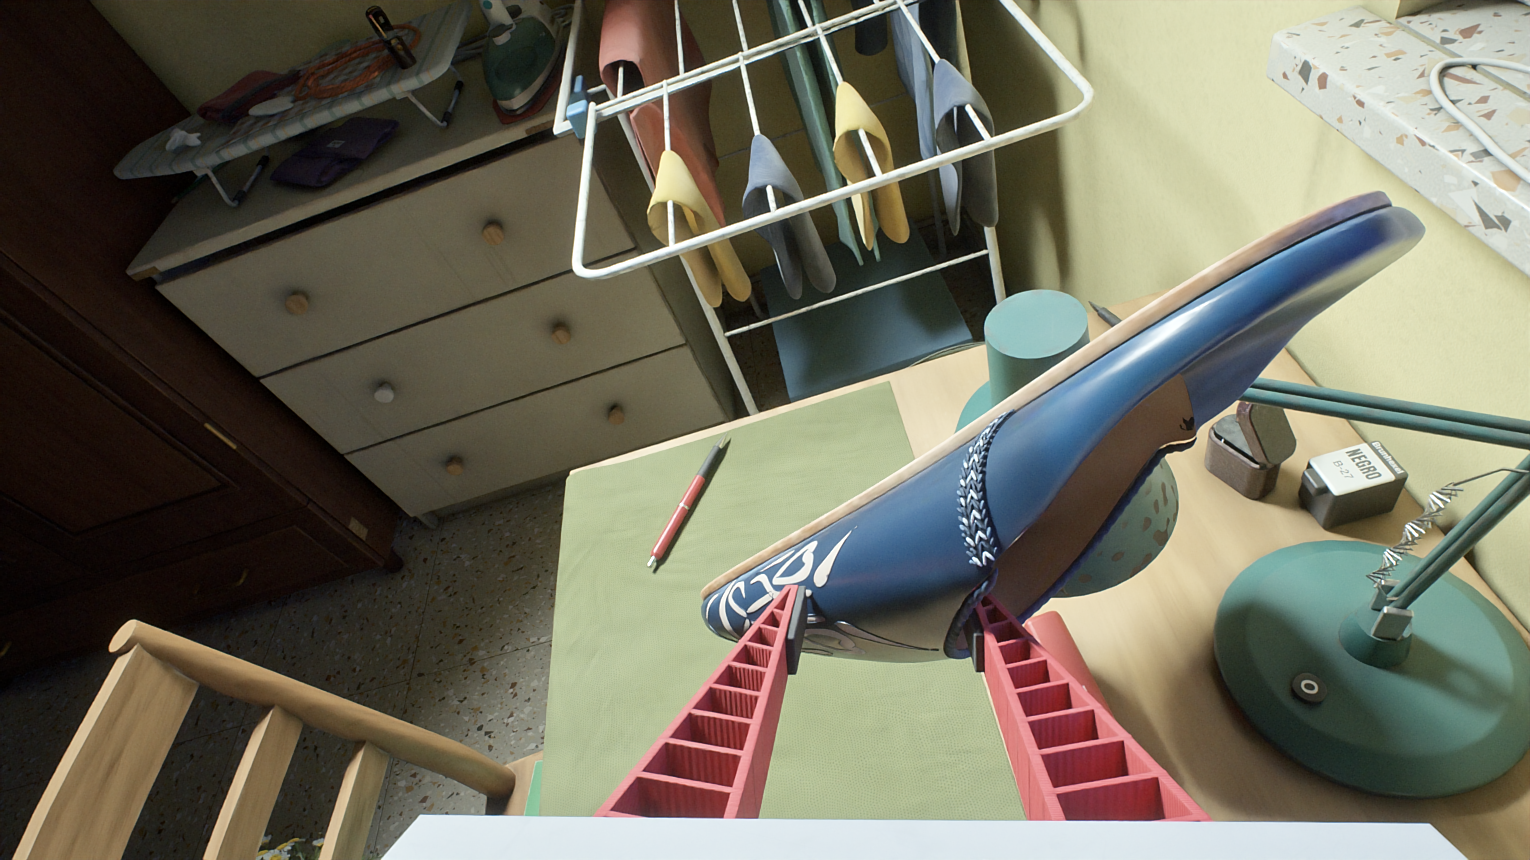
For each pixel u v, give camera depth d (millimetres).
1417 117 373
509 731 1451
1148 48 719
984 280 1860
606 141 1368
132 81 1416
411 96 1193
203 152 1187
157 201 1393
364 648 1684
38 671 1947
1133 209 869
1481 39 394
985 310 1795
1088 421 136
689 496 666
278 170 1300
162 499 1464
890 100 1549
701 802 114
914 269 1557
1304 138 533
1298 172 551
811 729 518
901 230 777
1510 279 402
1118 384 132
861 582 183
